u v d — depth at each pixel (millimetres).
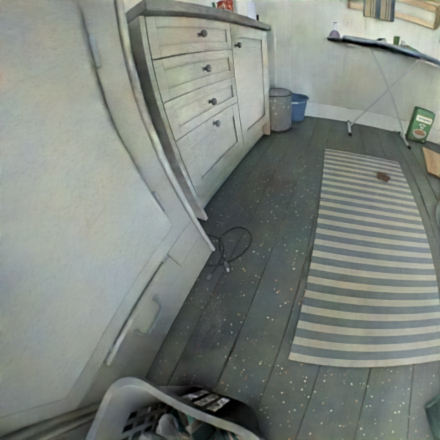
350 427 163
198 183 709
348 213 818
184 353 361
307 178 1043
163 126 475
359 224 763
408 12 798
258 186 998
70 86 107
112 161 212
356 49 1257
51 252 105
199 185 718
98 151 183
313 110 1828
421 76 1154
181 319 458
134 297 288
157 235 338
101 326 160
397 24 930
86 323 132
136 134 275
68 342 88
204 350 383
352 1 939
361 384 271
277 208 870
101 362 141
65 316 100
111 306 197
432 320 367
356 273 586
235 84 803
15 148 58
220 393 269
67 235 135
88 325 134
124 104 229
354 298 512
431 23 752
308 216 826
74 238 147
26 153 72
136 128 272
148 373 268
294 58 1512
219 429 151
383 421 153
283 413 225
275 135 1495
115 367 168
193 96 558
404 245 648
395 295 489
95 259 183
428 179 1007
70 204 142
